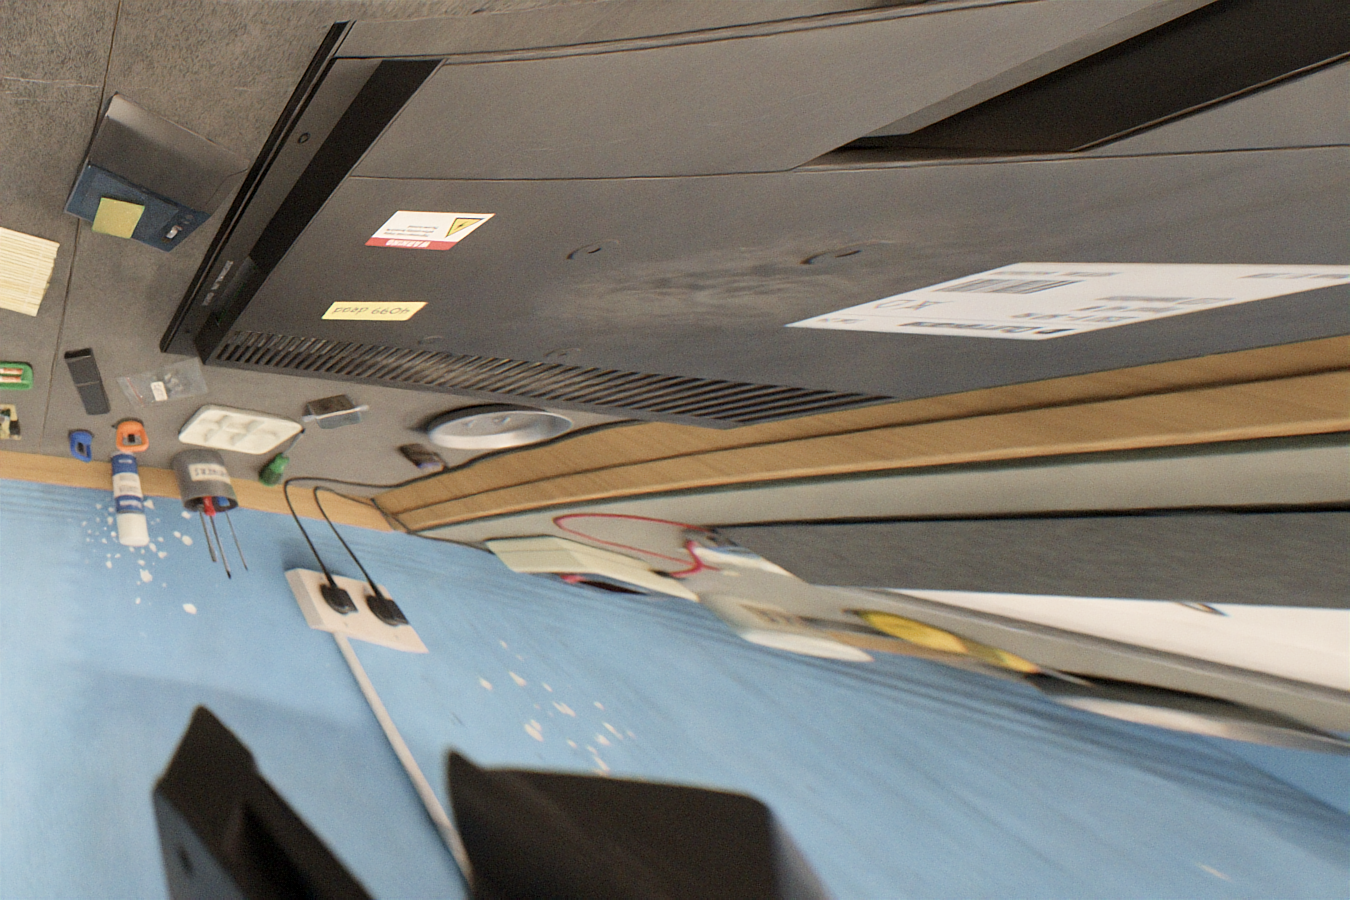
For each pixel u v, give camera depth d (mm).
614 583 618
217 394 540
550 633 670
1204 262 279
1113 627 519
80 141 292
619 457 531
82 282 400
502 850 73
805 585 622
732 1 231
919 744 671
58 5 236
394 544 731
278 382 506
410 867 480
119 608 592
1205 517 420
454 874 485
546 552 628
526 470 592
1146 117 238
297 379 497
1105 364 326
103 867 440
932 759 663
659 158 236
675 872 79
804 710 670
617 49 203
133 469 680
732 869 83
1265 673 501
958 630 644
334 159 252
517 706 595
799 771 620
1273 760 728
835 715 674
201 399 553
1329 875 670
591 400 388
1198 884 637
